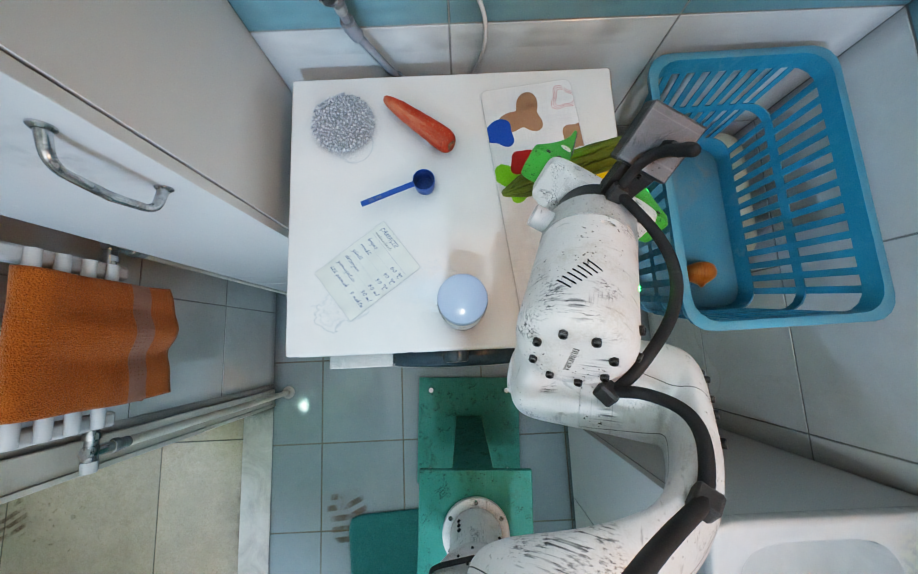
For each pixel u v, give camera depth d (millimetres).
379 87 610
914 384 578
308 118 602
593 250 209
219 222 562
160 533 1288
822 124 704
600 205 245
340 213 578
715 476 158
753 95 772
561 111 600
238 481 1313
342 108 593
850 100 652
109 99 326
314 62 629
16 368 510
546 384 234
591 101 605
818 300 727
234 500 1304
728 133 918
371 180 586
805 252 750
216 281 1065
